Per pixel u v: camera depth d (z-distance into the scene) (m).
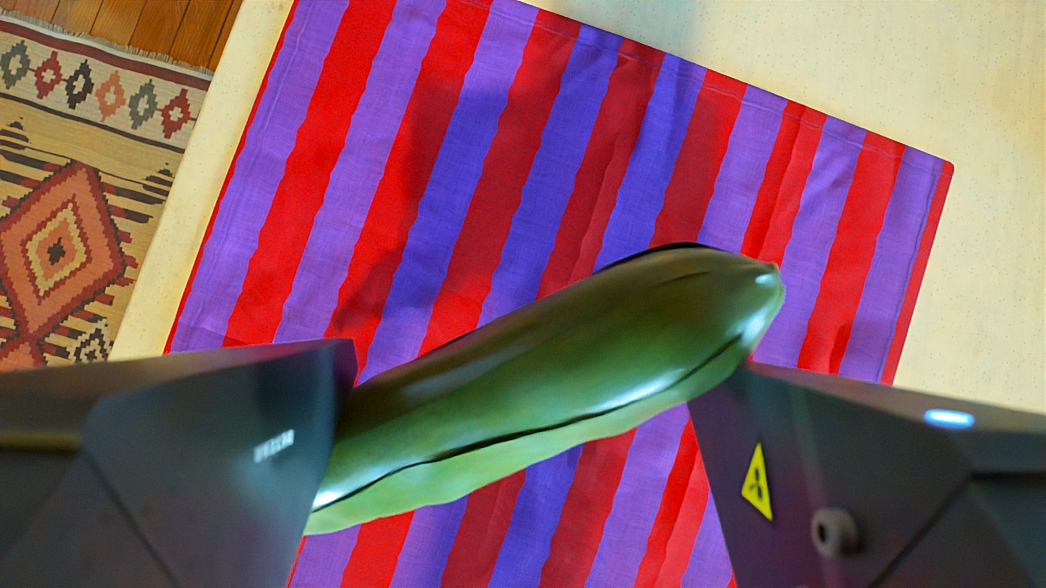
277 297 0.304
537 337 0.121
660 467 0.311
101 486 0.057
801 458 0.089
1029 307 0.328
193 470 0.074
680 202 0.318
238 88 0.309
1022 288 0.328
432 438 0.127
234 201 0.305
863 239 0.323
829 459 0.081
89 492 0.056
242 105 0.309
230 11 1.205
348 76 0.311
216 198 0.306
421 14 0.315
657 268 0.119
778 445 0.097
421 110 0.313
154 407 0.065
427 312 0.308
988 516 0.054
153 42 1.194
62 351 1.153
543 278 0.312
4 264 1.153
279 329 0.303
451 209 0.311
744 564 0.108
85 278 1.162
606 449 0.310
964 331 0.325
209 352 0.100
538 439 0.124
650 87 0.320
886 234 0.324
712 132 0.321
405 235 0.309
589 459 0.310
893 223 0.325
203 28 1.201
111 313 1.162
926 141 0.329
